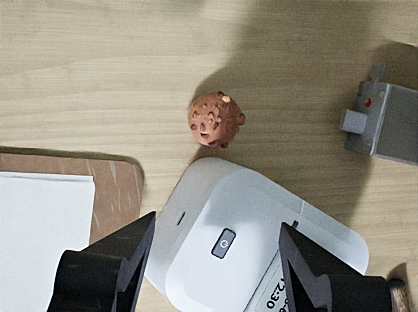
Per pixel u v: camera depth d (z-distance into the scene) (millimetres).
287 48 425
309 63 432
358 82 447
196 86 407
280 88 427
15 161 372
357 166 457
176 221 386
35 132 377
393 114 426
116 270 224
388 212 472
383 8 446
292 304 272
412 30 457
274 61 423
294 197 387
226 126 396
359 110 442
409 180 474
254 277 381
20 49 367
